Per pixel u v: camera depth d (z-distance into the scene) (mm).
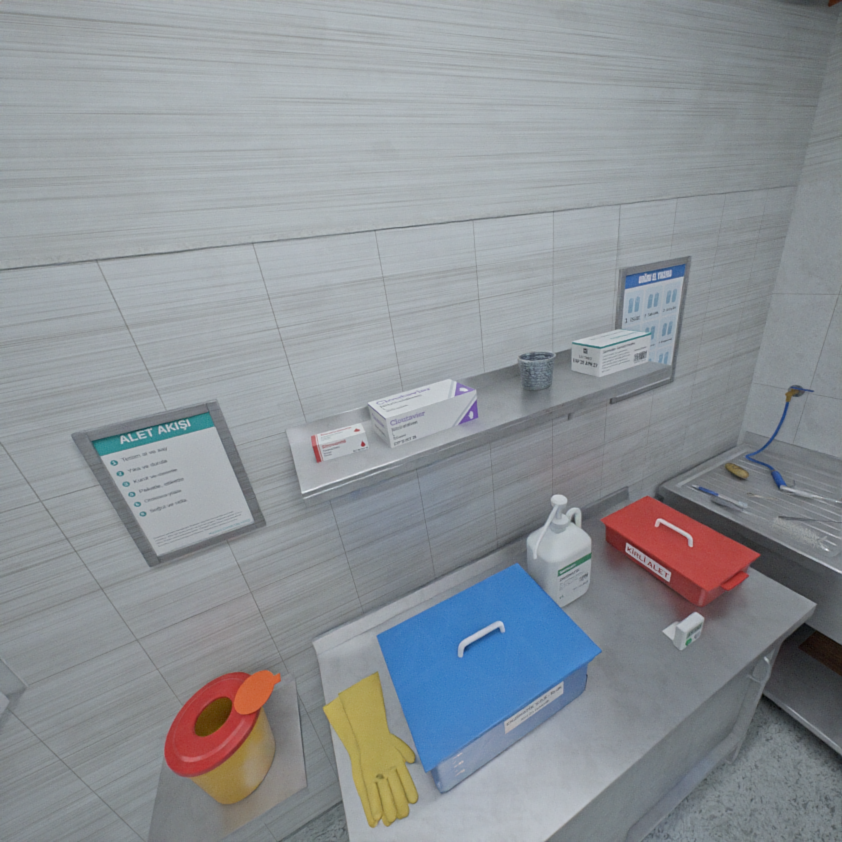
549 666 787
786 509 1334
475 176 833
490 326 976
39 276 585
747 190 1240
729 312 1423
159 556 788
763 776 1329
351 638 1089
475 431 768
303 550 948
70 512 703
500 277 943
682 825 1247
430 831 697
